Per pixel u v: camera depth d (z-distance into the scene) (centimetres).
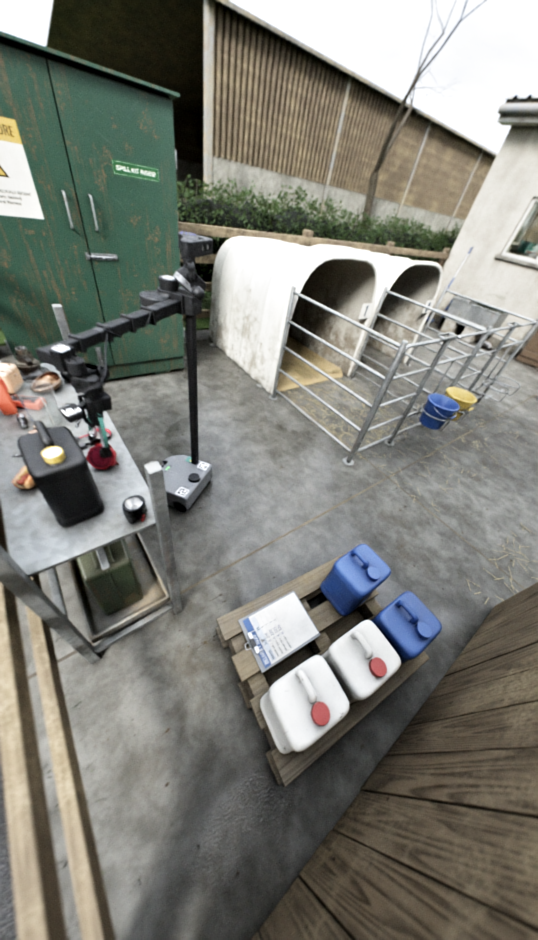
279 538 185.4
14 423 116.3
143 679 124.6
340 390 343.4
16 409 120.3
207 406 277.1
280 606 140.9
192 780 106.3
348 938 59.6
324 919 68.8
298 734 89.2
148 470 75.1
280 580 165.7
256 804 104.6
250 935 86.2
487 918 43.9
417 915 52.4
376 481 238.7
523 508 243.6
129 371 284.2
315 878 84.2
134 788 102.8
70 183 184.8
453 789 71.9
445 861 57.4
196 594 153.0
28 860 54.0
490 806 59.8
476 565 194.5
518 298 530.4
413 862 63.1
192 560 165.9
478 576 188.5
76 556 83.3
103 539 87.6
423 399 361.1
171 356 296.3
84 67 161.8
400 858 66.7
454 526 216.6
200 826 99.1
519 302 531.0
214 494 202.5
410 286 388.2
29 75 153.1
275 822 102.3
